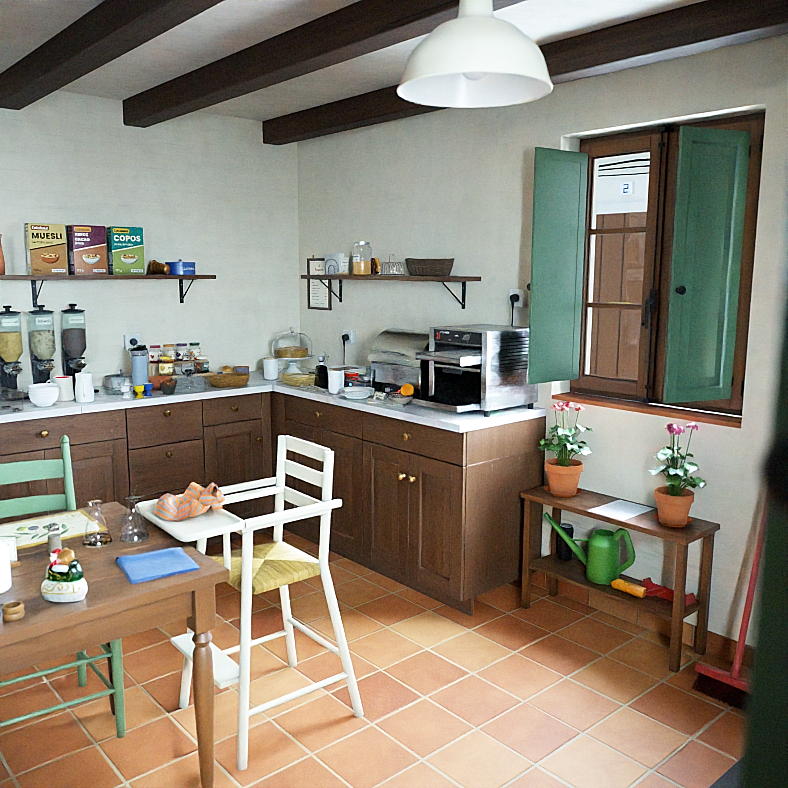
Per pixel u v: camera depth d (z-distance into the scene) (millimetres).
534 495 3397
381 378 3951
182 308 4558
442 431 3357
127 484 3865
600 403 3392
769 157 2748
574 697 2789
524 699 2777
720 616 3069
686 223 2816
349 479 3922
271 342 4999
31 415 3494
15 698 2771
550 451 3633
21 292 3960
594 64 2956
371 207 4446
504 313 3766
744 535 2961
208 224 4604
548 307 3381
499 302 3783
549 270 3354
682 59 2956
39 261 3885
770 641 304
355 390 3973
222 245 4682
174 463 4021
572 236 3409
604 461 3409
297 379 4243
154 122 4118
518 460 3524
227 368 4570
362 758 2436
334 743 2517
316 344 5004
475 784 2315
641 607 3049
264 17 2801
